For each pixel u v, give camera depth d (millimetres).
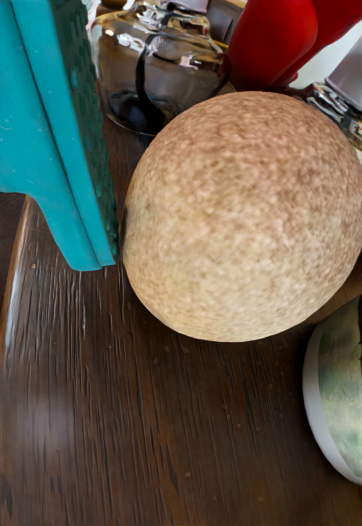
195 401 76
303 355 97
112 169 116
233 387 82
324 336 86
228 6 707
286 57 77
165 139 52
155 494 58
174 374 78
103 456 60
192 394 77
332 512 67
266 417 79
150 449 65
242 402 80
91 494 54
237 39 96
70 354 71
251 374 86
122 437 64
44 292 78
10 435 55
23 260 80
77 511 51
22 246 83
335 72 93
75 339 74
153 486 59
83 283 84
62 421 61
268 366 90
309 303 50
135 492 57
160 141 53
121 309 84
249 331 53
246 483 66
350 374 66
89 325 77
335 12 65
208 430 72
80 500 52
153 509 56
